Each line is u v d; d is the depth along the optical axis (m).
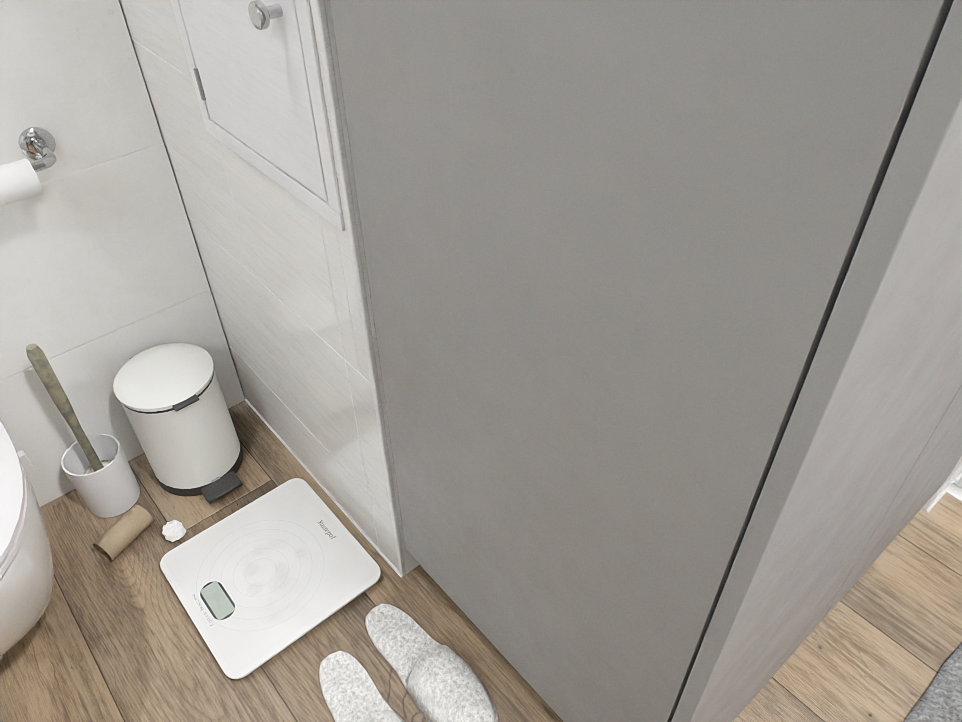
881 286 0.383
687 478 0.571
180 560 1.300
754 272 0.436
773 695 1.129
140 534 1.369
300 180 0.858
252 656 1.168
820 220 0.389
